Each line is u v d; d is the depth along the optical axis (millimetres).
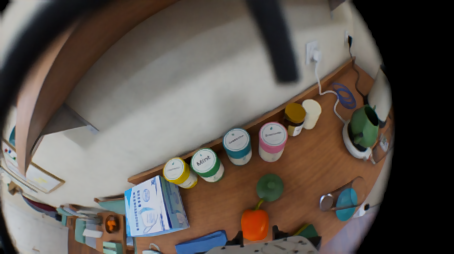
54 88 84
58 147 334
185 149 447
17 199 889
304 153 264
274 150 256
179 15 168
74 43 52
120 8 56
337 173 158
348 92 194
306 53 217
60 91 119
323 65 244
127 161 447
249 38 206
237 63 249
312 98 322
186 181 360
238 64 251
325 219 120
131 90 260
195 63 241
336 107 233
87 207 1021
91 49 99
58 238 1391
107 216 895
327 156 206
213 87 289
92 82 224
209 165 313
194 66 246
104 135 338
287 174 268
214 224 296
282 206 228
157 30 183
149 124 339
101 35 84
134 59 214
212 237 264
